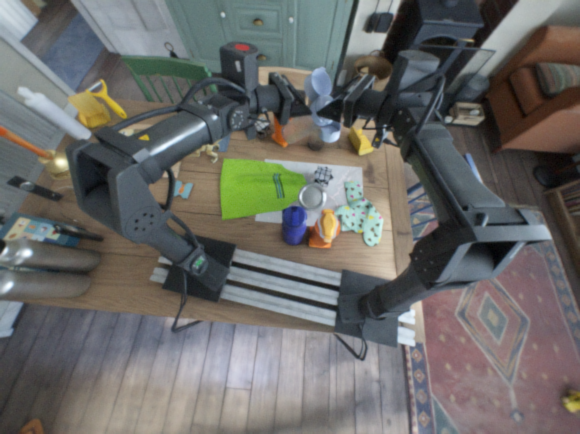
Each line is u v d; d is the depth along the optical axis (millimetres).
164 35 1944
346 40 1830
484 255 263
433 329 1283
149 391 1152
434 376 1196
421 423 1119
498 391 1176
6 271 472
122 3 1733
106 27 1908
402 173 820
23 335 1237
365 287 619
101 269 669
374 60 1742
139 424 1101
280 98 447
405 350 1237
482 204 238
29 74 1453
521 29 1516
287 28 1556
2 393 1137
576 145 1554
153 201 290
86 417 1107
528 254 1465
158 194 768
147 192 273
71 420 1102
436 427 1115
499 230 211
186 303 637
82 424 1097
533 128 1443
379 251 706
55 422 1098
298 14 1472
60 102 1654
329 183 796
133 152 250
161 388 1158
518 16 1450
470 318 1310
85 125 860
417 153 293
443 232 254
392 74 374
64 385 1155
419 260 297
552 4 1378
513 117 1591
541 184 1681
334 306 642
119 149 250
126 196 248
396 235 728
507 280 1398
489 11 1587
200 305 636
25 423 1094
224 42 1691
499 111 1708
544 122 1388
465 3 1519
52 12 2388
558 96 1310
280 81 449
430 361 1222
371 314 524
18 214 686
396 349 1247
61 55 2120
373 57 1722
